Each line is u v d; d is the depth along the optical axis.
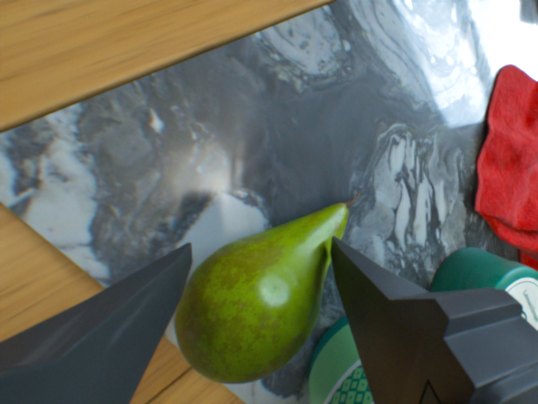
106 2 0.105
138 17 0.110
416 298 0.066
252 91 0.130
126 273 0.113
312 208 0.150
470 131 0.203
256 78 0.130
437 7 0.178
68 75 0.102
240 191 0.131
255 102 0.131
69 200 0.103
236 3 0.126
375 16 0.157
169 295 0.081
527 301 0.169
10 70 0.095
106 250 0.110
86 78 0.104
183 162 0.120
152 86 0.112
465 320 0.056
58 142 0.101
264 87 0.132
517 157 0.217
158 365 0.124
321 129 0.148
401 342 0.070
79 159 0.104
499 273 0.163
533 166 0.229
